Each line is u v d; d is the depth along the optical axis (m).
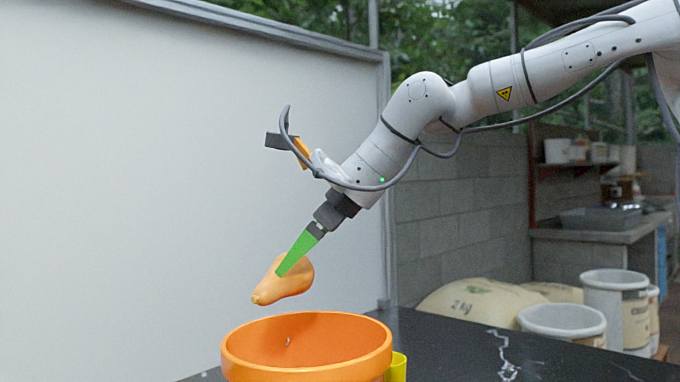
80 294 1.055
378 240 1.827
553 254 3.387
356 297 1.732
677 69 0.532
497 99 0.603
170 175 1.210
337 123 1.662
